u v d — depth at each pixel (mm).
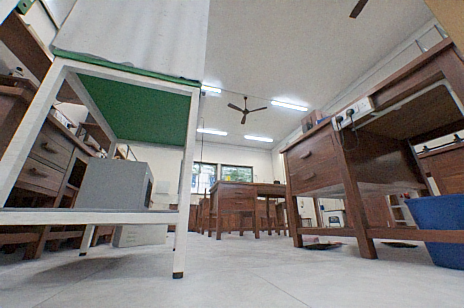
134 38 880
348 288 498
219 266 790
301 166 1477
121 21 910
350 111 1042
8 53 1397
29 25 1302
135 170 951
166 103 1055
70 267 808
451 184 1703
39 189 1011
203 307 392
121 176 919
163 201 6182
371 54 3797
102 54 801
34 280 613
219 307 391
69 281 596
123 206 874
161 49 924
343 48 3660
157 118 1199
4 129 779
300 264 810
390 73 3696
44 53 1406
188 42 1002
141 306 401
